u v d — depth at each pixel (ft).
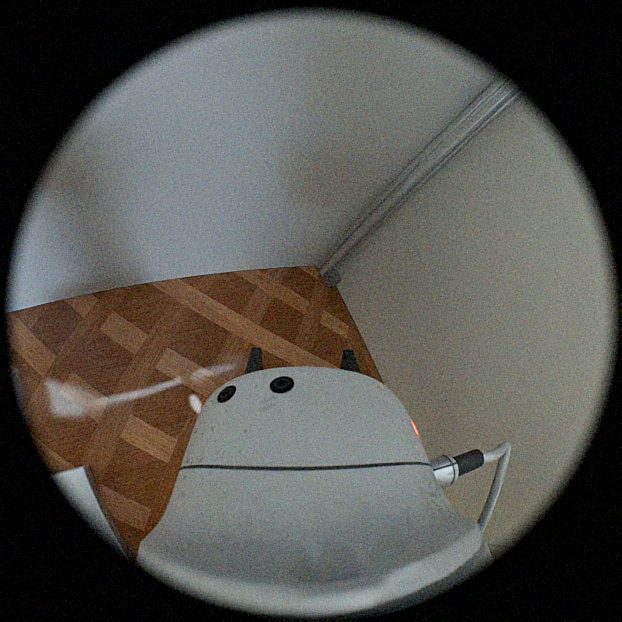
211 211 0.678
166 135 0.343
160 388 0.685
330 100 0.431
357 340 1.395
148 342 0.731
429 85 0.400
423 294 1.029
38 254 0.321
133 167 0.364
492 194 0.628
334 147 0.621
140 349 0.699
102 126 0.216
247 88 0.325
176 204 0.566
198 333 0.877
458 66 0.311
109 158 0.295
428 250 0.954
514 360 0.685
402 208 1.004
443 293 0.939
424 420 1.121
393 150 0.707
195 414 0.718
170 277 0.889
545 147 0.361
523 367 0.649
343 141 0.605
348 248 1.255
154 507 0.442
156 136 0.329
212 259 0.939
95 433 0.450
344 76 0.357
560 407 0.486
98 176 0.312
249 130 0.450
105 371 0.574
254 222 0.846
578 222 0.360
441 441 1.030
